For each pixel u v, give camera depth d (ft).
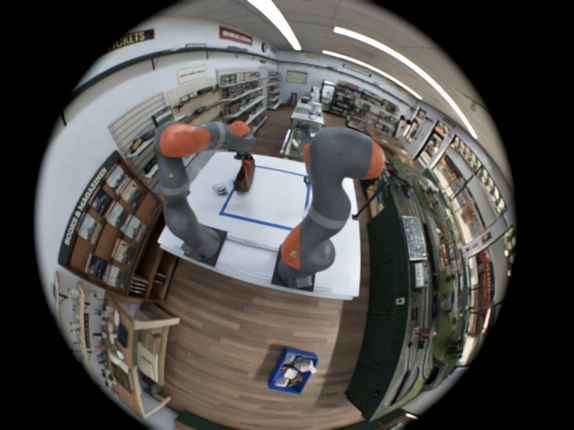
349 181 4.638
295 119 7.138
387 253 4.790
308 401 2.550
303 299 5.299
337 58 9.203
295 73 13.380
